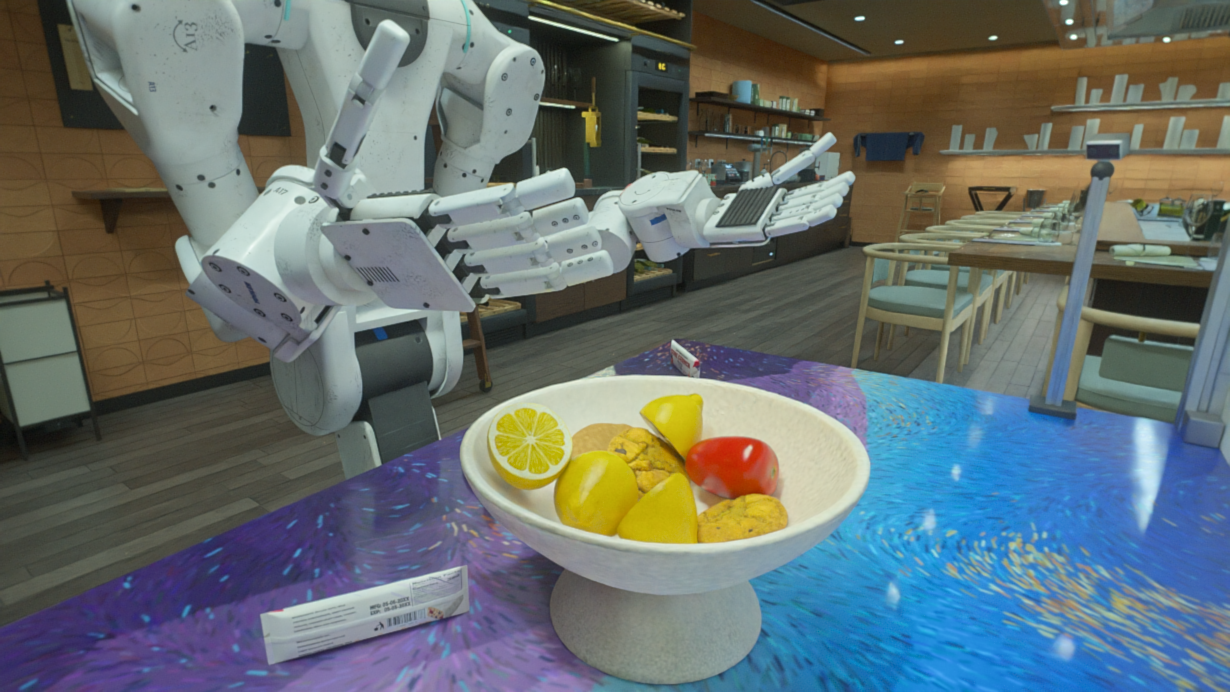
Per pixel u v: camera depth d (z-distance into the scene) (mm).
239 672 470
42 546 1857
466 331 3630
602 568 379
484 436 519
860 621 528
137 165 2771
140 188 2686
